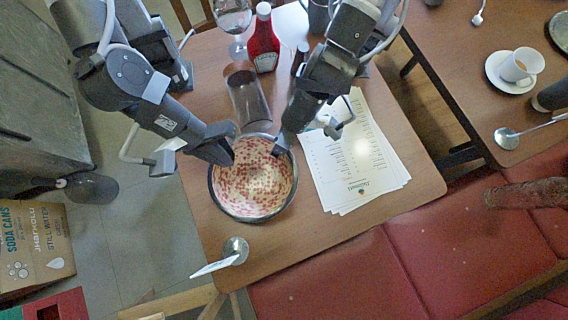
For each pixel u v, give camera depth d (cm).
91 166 129.8
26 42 110.4
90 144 136.9
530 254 81.3
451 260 81.2
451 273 80.0
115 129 139.4
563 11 69.7
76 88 145.8
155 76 29.1
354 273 79.7
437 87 66.8
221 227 54.5
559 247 83.1
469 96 63.7
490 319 81.8
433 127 142.2
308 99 37.8
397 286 78.6
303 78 35.7
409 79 150.2
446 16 70.3
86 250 122.6
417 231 82.9
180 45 65.7
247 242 53.7
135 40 46.1
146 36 46.3
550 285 84.9
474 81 64.9
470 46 67.7
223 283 51.5
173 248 123.3
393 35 34.0
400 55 154.6
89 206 128.2
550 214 85.1
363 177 57.6
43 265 105.2
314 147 59.3
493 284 79.1
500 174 89.7
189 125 34.4
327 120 42.9
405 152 59.5
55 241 115.0
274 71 64.9
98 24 25.3
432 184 57.6
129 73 26.6
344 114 61.7
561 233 83.6
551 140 60.8
